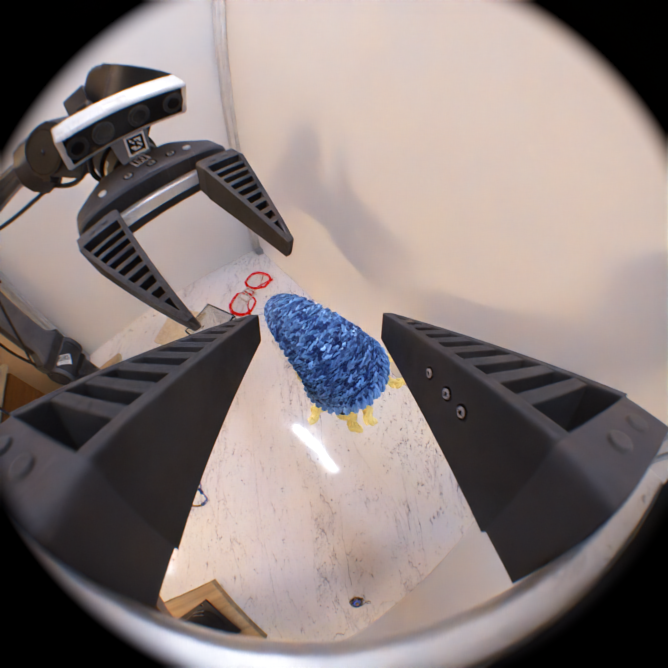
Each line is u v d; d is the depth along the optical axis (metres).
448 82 0.093
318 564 0.225
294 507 0.279
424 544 0.242
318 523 0.266
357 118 0.171
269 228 0.110
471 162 0.128
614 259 0.076
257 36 0.142
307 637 0.137
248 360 0.078
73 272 0.270
